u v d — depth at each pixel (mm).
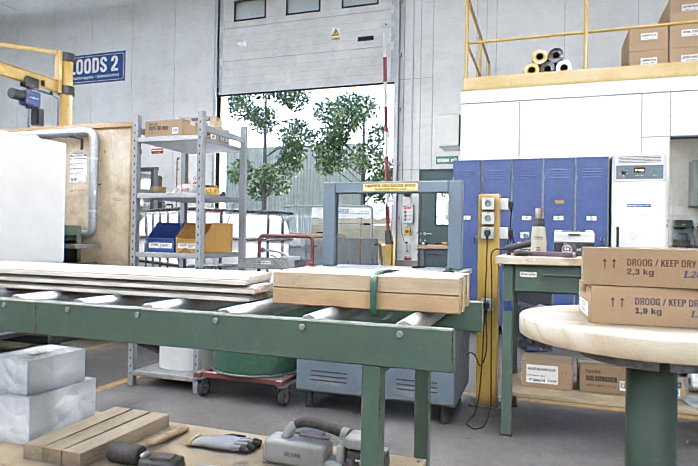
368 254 7639
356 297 1470
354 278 1473
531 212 5707
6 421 1853
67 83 8082
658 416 1291
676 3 6128
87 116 11620
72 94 8115
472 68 9082
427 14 9334
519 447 2702
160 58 11051
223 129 3844
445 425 3001
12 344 4943
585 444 2756
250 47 10332
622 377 2918
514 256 2828
